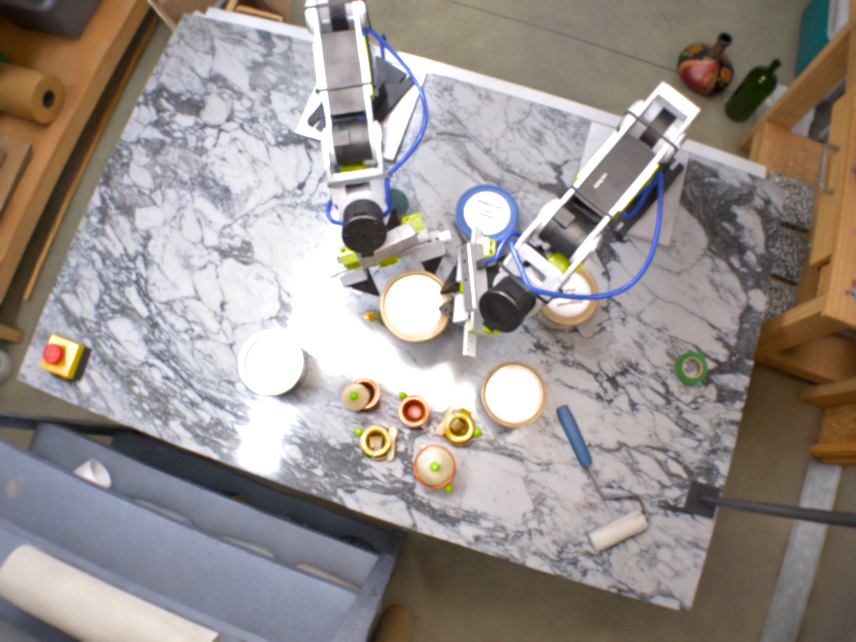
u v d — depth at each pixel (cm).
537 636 175.6
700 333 121.4
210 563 96.6
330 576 129.8
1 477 99.2
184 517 133.6
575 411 118.6
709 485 114.4
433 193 127.2
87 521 97.8
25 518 97.8
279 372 111.1
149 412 118.8
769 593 176.9
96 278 124.2
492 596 178.0
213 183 128.0
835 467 183.8
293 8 217.0
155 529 97.7
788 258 173.8
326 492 115.8
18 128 181.5
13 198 176.7
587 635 175.5
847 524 68.2
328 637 94.4
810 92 165.5
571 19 215.5
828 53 148.7
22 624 61.0
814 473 183.6
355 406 113.4
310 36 135.3
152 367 120.5
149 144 130.0
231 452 117.3
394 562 129.8
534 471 116.4
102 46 186.9
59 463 136.8
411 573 179.5
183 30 135.8
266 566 96.6
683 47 213.4
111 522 97.8
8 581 56.2
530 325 121.8
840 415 176.0
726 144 205.8
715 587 177.7
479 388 119.5
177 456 176.4
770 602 176.4
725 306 122.4
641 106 80.7
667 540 113.7
